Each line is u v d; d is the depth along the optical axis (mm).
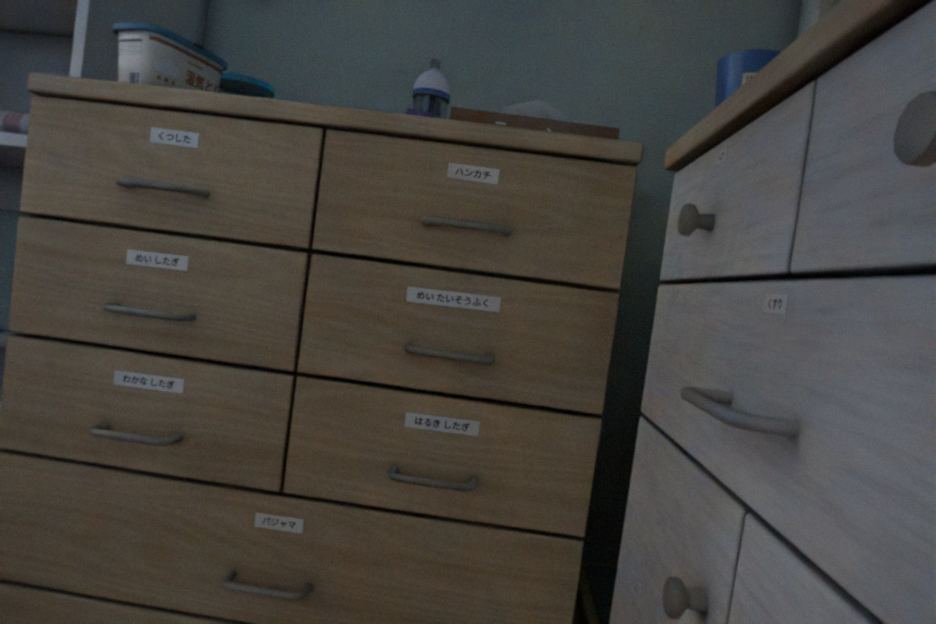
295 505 807
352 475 802
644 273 1218
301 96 1239
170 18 1116
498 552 796
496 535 795
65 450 820
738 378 456
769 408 399
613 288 779
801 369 364
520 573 795
